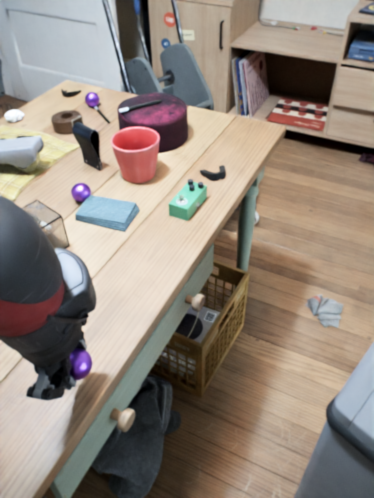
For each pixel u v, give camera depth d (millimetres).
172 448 1318
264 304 1718
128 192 1012
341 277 1819
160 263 843
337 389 1453
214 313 1626
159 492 1230
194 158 1115
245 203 1343
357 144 2394
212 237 909
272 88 2865
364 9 2060
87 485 1245
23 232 338
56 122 1188
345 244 1964
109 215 922
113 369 676
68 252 456
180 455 1303
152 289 795
